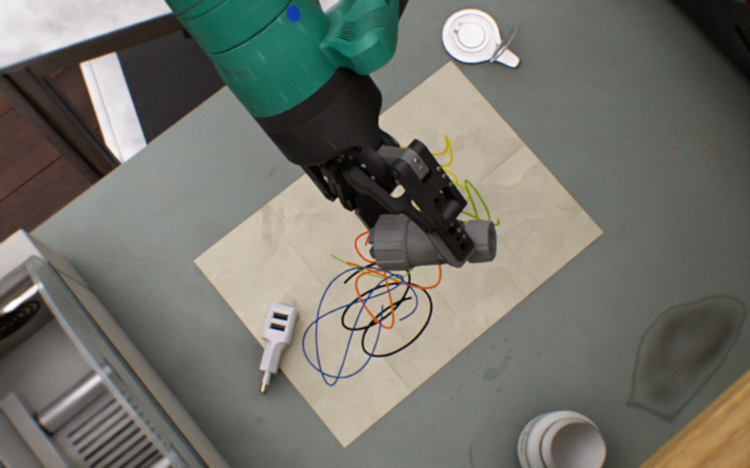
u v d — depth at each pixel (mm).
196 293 926
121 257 932
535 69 975
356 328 921
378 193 678
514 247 938
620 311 929
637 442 905
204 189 946
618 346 922
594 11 988
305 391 909
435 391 912
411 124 961
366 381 912
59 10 1053
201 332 919
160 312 922
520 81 972
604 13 987
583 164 956
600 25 985
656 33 984
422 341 920
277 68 617
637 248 941
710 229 946
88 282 927
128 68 1652
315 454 899
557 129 963
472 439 904
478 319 924
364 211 757
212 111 961
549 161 956
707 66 978
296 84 625
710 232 945
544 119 965
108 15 1052
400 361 916
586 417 844
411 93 967
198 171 949
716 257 940
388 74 971
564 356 920
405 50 977
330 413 906
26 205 1860
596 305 930
